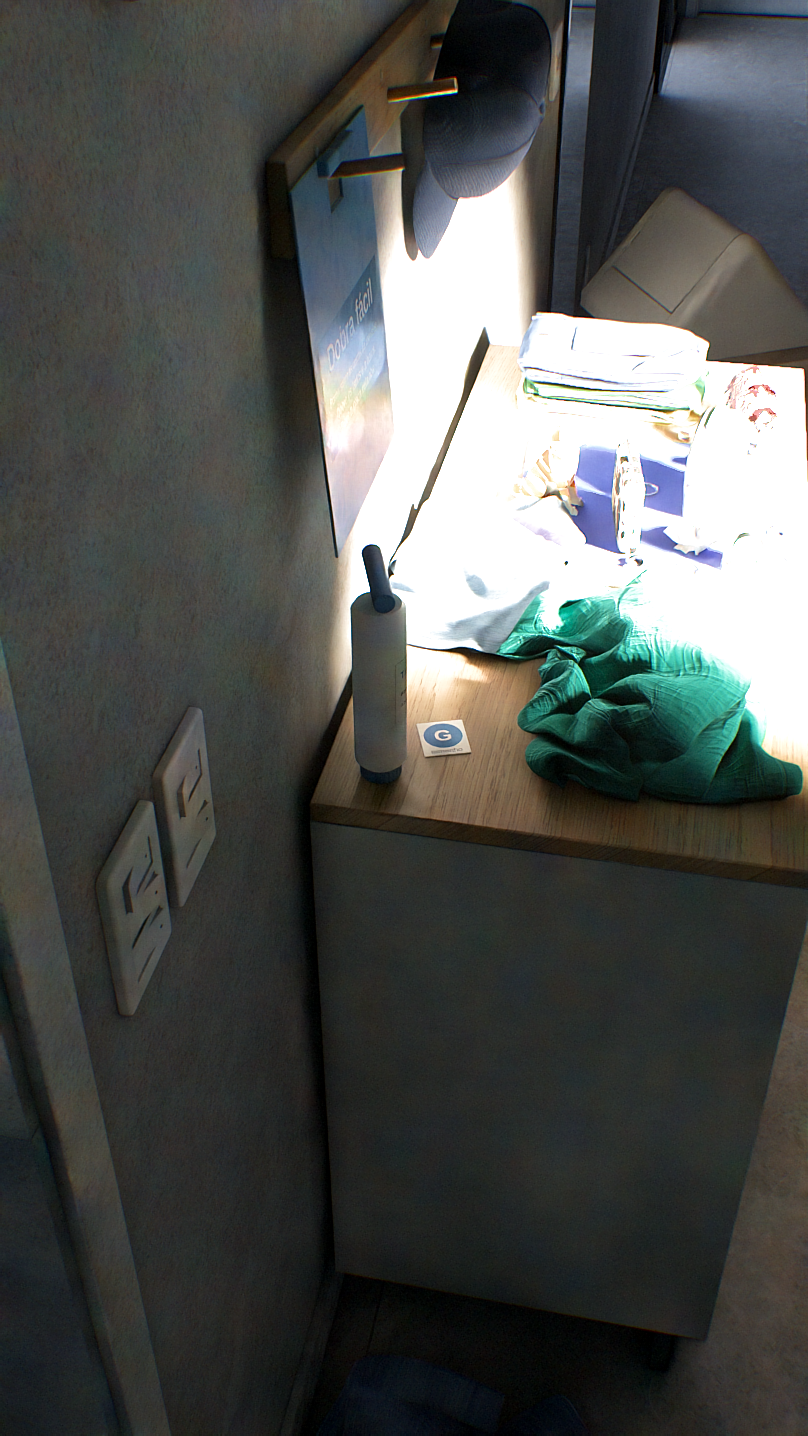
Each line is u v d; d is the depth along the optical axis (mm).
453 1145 1609
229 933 1168
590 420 1962
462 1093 1549
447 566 1620
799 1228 1970
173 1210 1107
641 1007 1411
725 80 6757
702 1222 1604
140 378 826
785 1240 1955
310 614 1307
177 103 830
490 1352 1829
